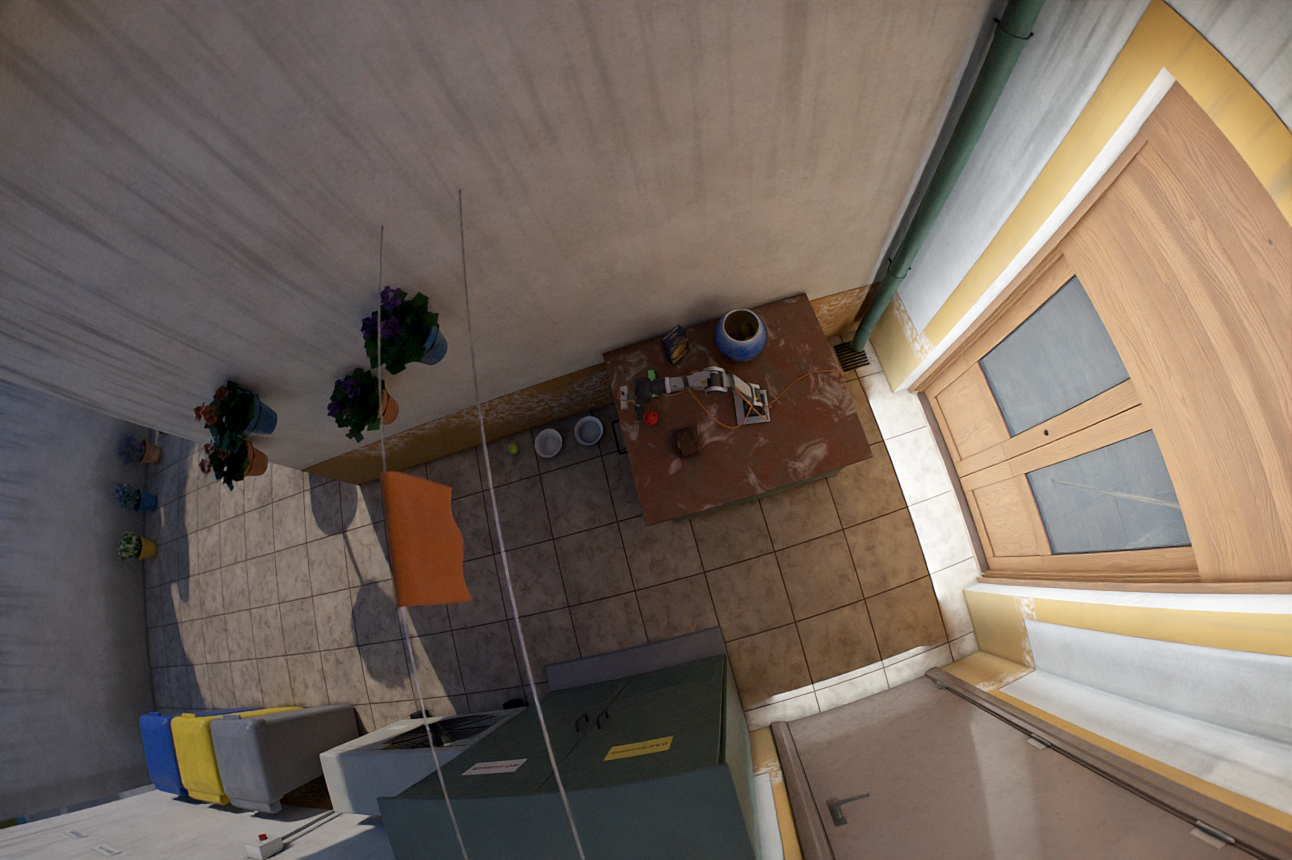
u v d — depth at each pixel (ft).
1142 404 3.283
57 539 7.553
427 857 3.107
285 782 5.720
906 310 6.939
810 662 7.395
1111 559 4.180
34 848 2.356
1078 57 2.321
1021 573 6.087
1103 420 4.146
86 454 9.100
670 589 8.105
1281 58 0.910
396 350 4.254
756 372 6.697
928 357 6.794
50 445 7.868
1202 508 2.699
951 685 6.002
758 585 7.896
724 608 7.877
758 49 2.958
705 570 8.105
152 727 5.807
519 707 7.727
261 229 3.084
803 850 3.463
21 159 1.365
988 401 6.278
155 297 3.093
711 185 4.350
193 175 2.342
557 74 2.834
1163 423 3.059
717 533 8.247
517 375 7.072
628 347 7.107
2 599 5.430
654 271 5.524
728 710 4.854
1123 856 1.699
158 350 3.684
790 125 3.772
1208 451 2.562
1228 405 2.281
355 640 8.677
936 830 3.078
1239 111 1.323
